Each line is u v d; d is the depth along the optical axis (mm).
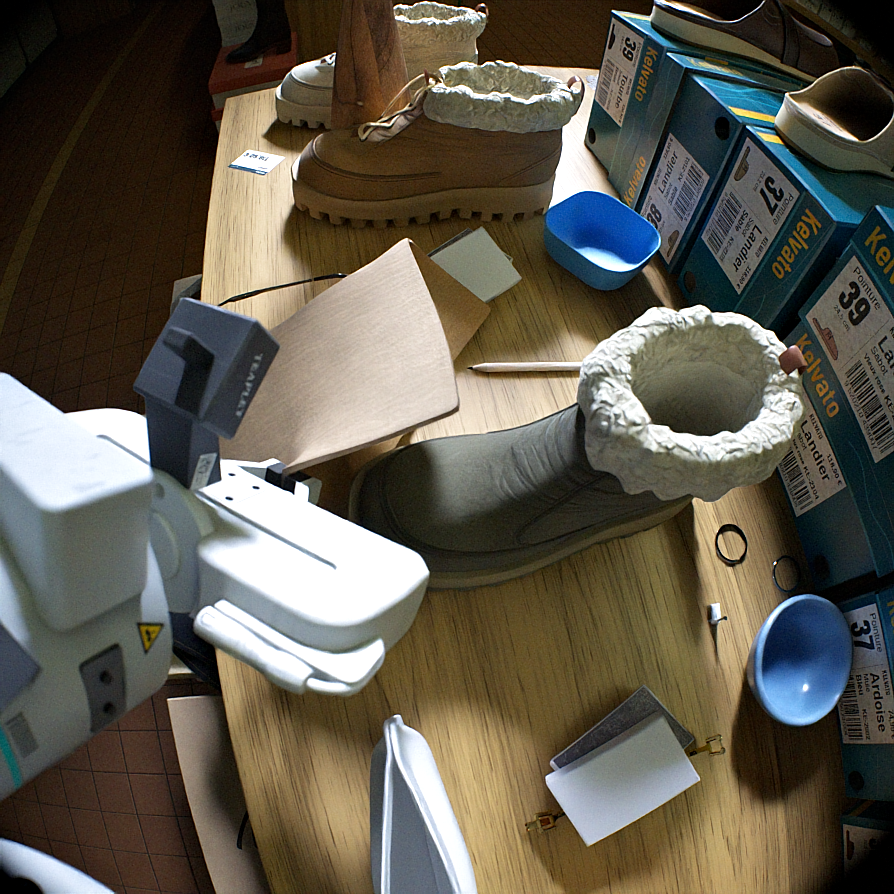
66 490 99
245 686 322
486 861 274
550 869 270
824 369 311
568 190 532
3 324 1444
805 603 311
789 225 296
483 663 335
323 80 521
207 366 176
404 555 223
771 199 310
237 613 173
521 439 298
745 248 359
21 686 81
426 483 302
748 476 242
